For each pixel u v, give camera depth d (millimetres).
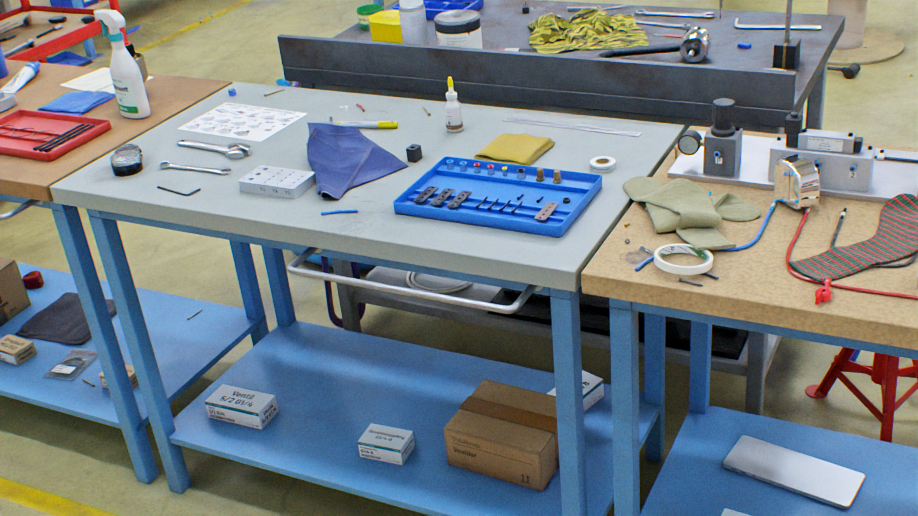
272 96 2597
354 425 2570
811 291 1626
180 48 6038
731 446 2390
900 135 4207
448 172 2092
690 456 2372
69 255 2391
